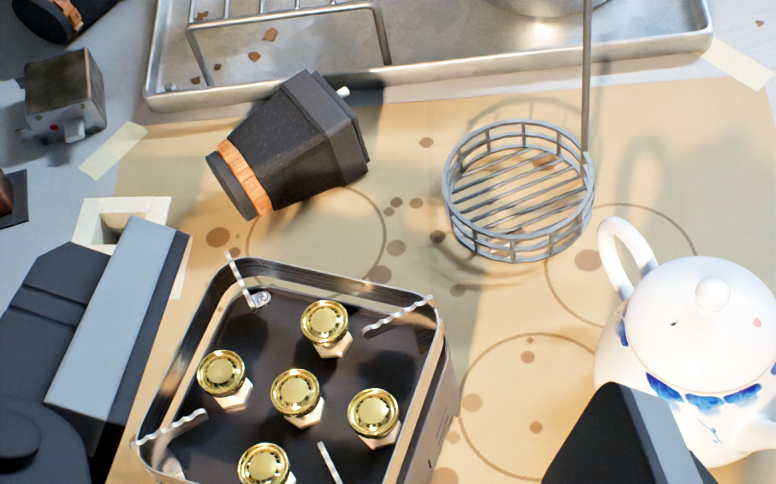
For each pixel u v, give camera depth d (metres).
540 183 0.589
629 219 0.567
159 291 0.097
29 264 0.609
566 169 0.590
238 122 0.647
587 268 0.553
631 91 0.617
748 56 0.621
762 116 0.593
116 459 0.529
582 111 0.538
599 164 0.590
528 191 0.587
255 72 0.666
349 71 0.635
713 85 0.611
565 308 0.542
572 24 0.650
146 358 0.088
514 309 0.546
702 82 0.614
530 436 0.505
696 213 0.563
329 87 0.584
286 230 0.595
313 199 0.605
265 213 0.586
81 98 0.639
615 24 0.645
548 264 0.558
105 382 0.083
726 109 0.600
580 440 0.124
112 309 0.092
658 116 0.604
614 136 0.600
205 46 0.686
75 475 0.071
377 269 0.572
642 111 0.608
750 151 0.581
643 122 0.603
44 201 0.635
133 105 0.670
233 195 0.567
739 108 0.599
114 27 0.716
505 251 0.553
